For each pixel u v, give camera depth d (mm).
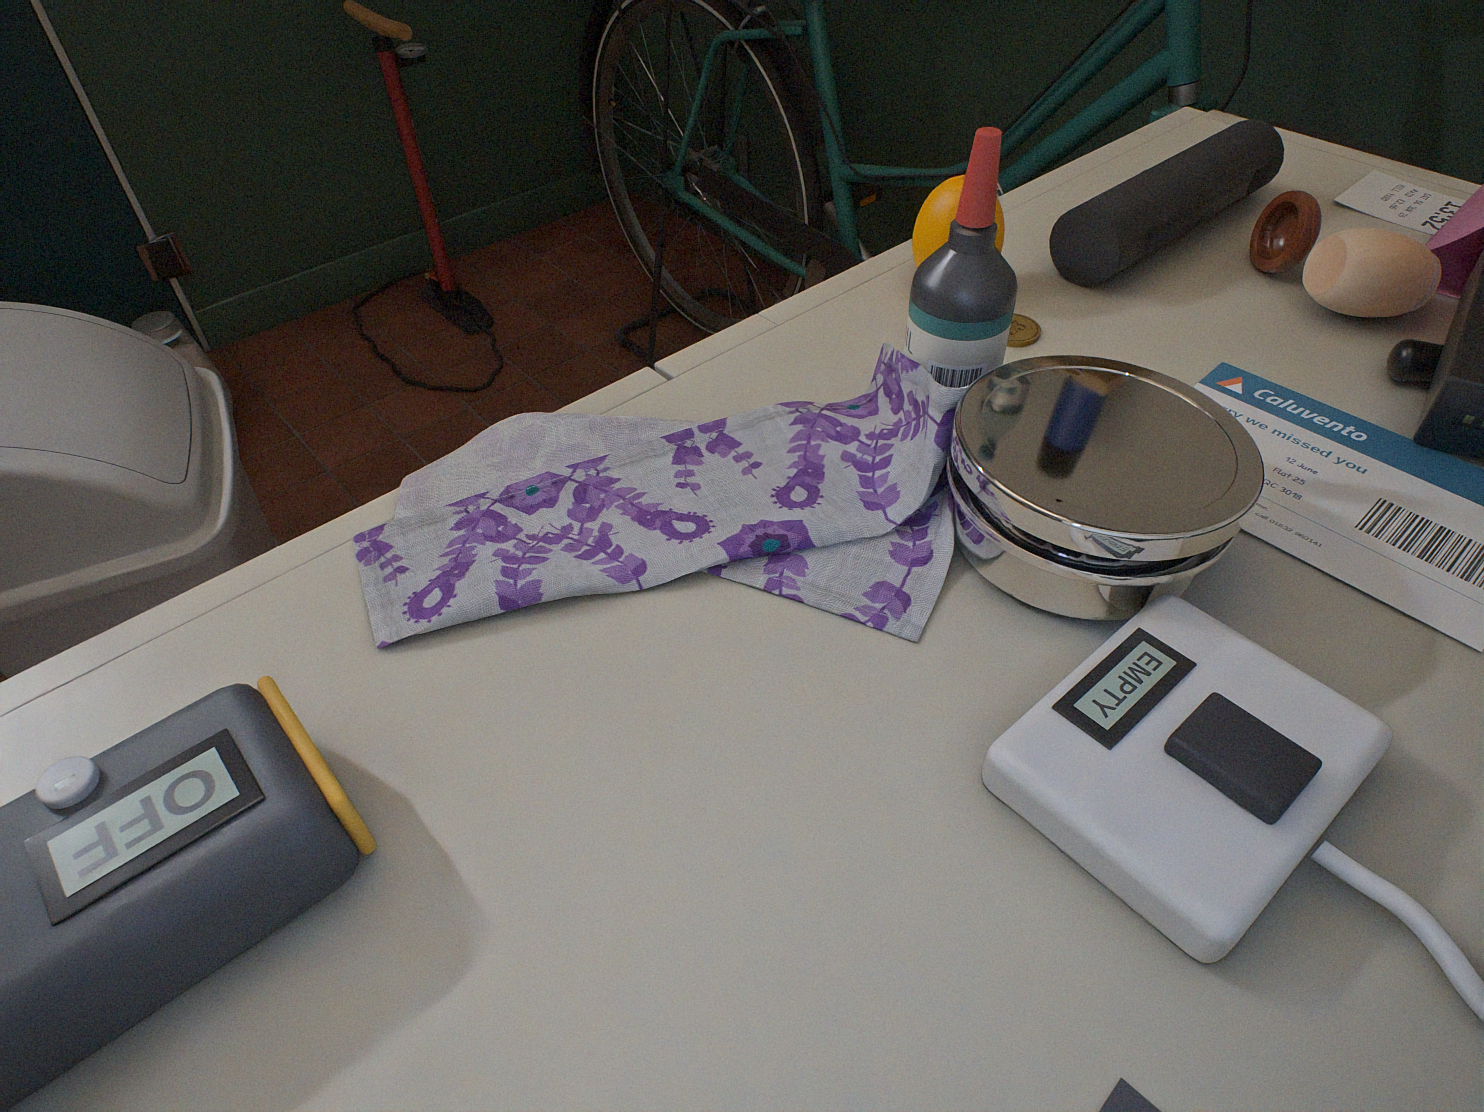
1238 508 303
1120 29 1066
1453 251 507
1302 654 323
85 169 1795
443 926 265
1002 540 320
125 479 885
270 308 2165
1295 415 416
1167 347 459
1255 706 282
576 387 1979
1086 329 473
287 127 1991
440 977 255
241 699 275
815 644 333
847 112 1905
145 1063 241
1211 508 303
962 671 323
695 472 397
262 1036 245
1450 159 1177
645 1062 238
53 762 308
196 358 1811
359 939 263
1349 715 279
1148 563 316
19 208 1760
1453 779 287
